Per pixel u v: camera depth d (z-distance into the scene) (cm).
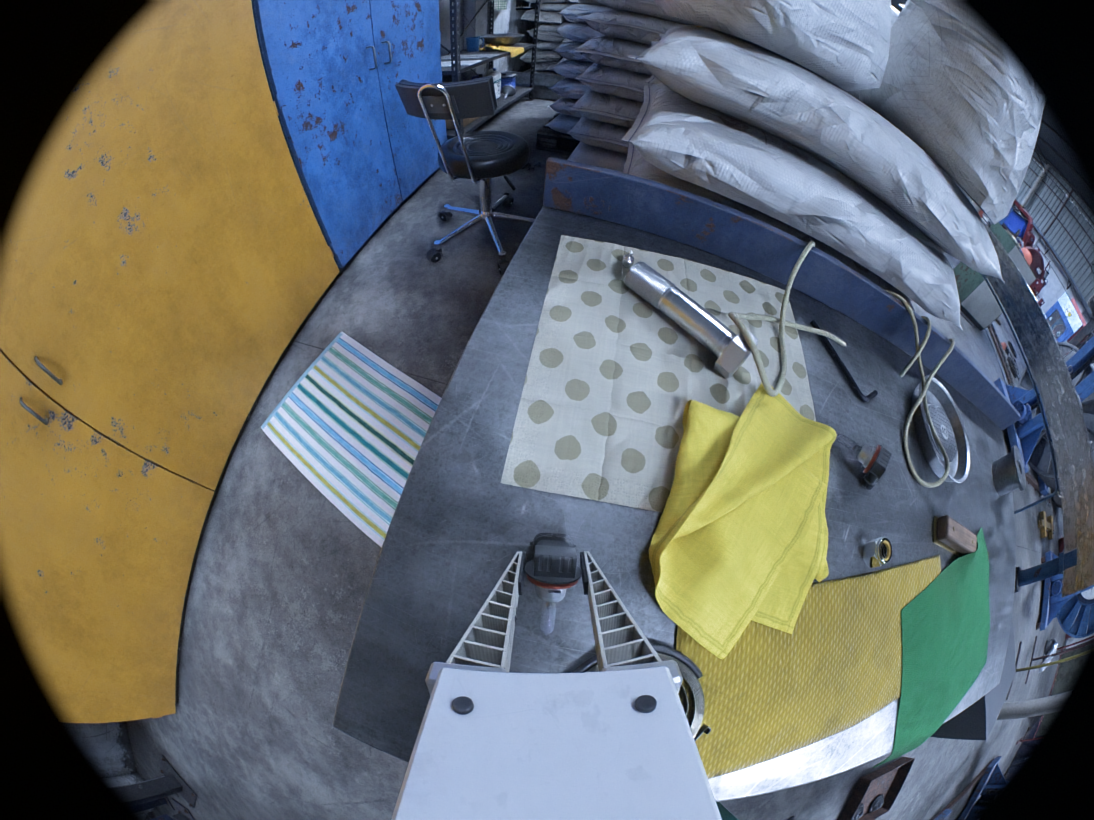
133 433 50.6
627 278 29.4
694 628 19.1
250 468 99.5
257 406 109.5
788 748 15.1
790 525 21.8
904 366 32.7
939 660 16.5
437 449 23.5
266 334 101.3
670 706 7.4
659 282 28.0
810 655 18.5
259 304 93.2
